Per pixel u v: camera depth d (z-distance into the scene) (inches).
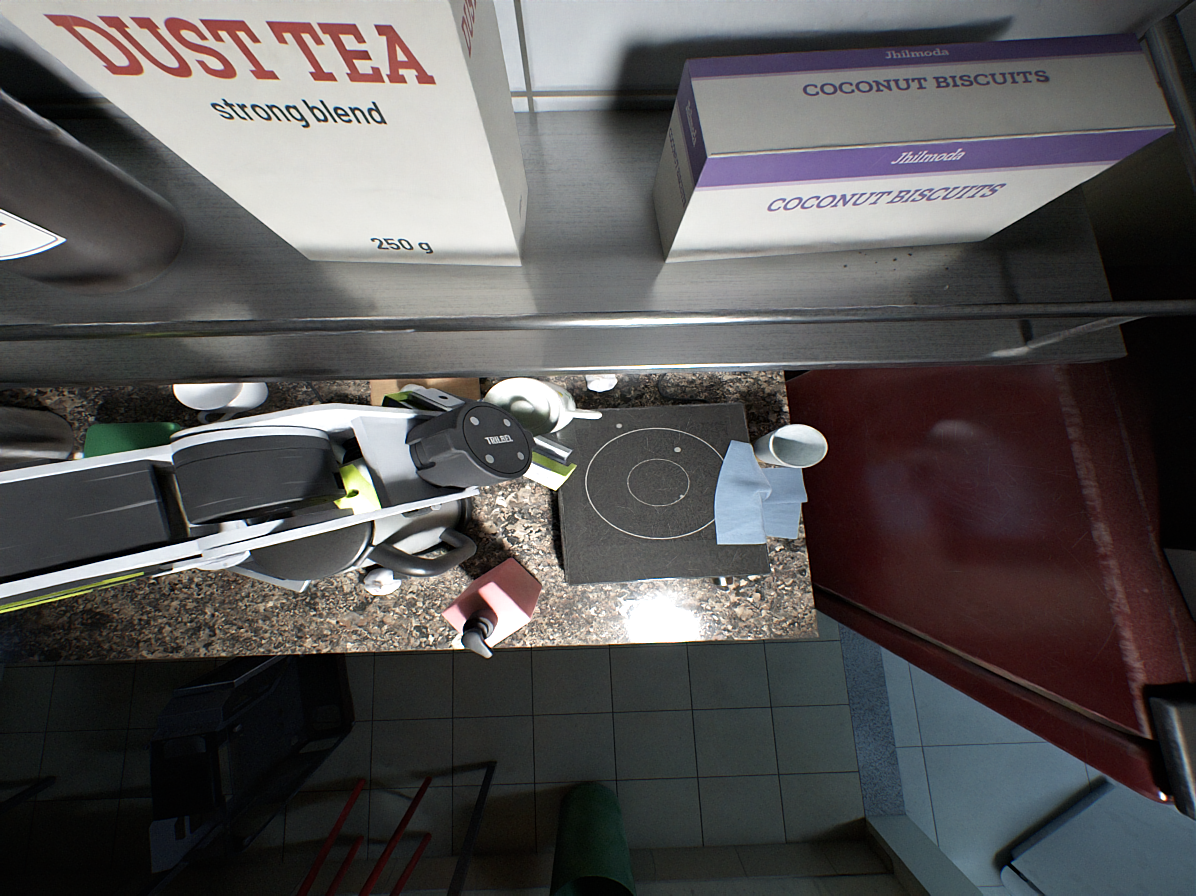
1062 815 49.13
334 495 6.50
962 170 5.26
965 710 51.08
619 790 49.31
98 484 5.38
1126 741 10.54
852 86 4.87
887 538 18.26
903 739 50.48
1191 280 11.90
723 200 5.48
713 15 6.04
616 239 7.11
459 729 50.24
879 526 18.72
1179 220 11.90
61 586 4.96
